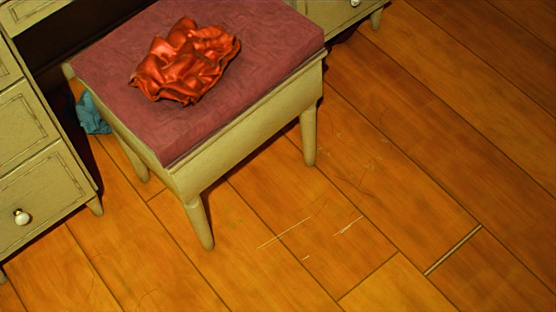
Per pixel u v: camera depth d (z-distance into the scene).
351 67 1.757
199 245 1.503
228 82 1.157
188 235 1.519
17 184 1.236
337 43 1.796
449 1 1.872
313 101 1.357
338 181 1.570
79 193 1.387
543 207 1.493
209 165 1.223
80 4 1.669
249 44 1.202
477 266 1.427
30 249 1.524
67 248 1.520
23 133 1.158
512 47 1.763
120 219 1.553
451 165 1.572
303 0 1.449
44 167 1.258
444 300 1.391
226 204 1.557
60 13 1.644
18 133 1.150
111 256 1.502
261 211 1.541
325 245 1.483
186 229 1.528
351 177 1.574
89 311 1.430
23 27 1.002
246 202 1.556
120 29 1.249
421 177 1.560
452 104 1.670
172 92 1.094
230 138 1.216
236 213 1.542
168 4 1.277
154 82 1.118
